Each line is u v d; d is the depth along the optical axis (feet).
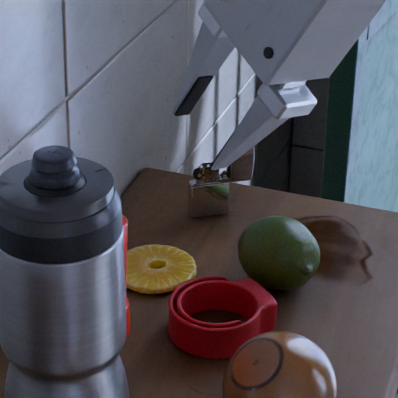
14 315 1.929
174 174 3.699
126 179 3.635
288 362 2.425
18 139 2.825
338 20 1.835
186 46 3.984
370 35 4.041
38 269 1.857
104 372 2.030
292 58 1.855
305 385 2.415
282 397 2.403
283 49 1.838
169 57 3.828
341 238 3.354
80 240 1.844
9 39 2.677
